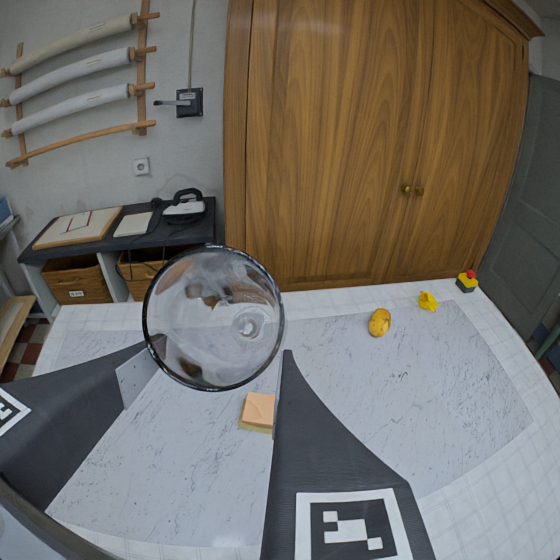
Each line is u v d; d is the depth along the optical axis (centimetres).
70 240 93.8
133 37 76.2
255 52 56.1
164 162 121.7
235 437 49.6
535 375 58.0
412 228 102.8
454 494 35.8
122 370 7.9
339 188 87.4
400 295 89.8
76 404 5.5
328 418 6.3
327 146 77.7
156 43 82.1
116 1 58.2
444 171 88.5
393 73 63.6
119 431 46.1
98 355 61.3
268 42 54.6
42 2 35.5
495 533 23.4
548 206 129.4
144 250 141.6
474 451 43.2
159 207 124.0
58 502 27.2
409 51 58.5
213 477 41.9
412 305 85.8
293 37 54.4
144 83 87.2
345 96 68.0
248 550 30.0
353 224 97.1
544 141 115.4
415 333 75.2
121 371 7.9
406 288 93.1
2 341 97.3
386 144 79.5
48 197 112.4
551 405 47.1
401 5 46.6
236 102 64.8
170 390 57.0
